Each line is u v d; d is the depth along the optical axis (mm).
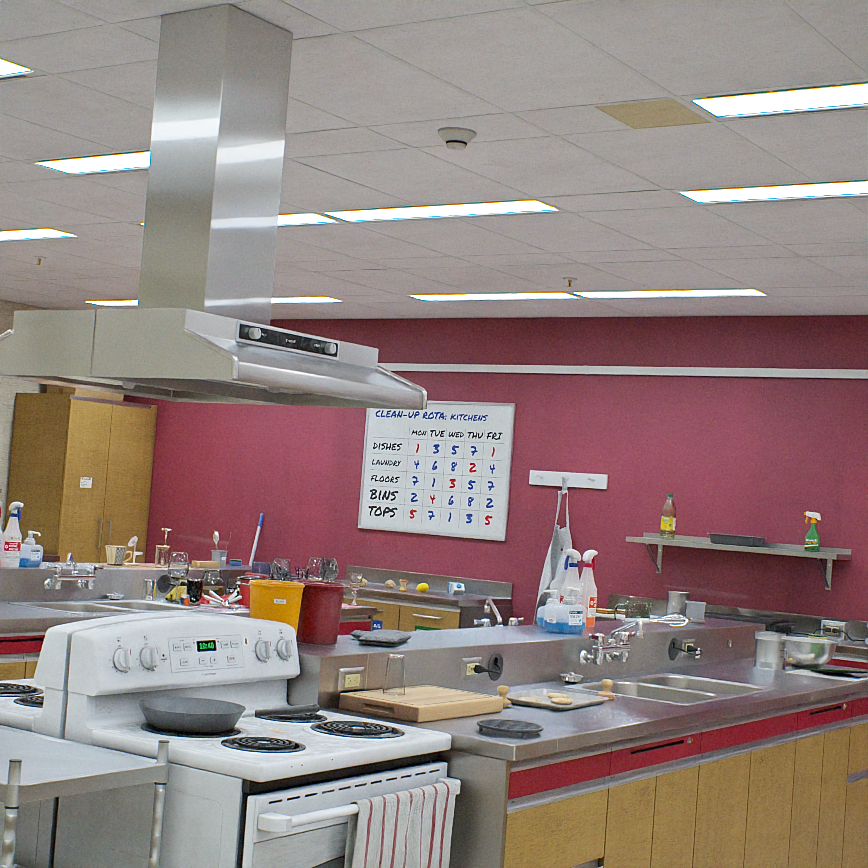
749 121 4614
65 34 4225
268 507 10928
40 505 10968
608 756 4273
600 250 7096
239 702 4045
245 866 3281
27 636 6133
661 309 8971
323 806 3469
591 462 9475
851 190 5478
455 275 8232
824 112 4451
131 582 7458
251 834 3278
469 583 9885
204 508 11277
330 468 10636
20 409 11170
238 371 3405
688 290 8146
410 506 10212
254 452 11043
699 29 3780
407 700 4167
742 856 5125
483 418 9938
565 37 3932
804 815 5611
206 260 3820
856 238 6338
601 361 9490
